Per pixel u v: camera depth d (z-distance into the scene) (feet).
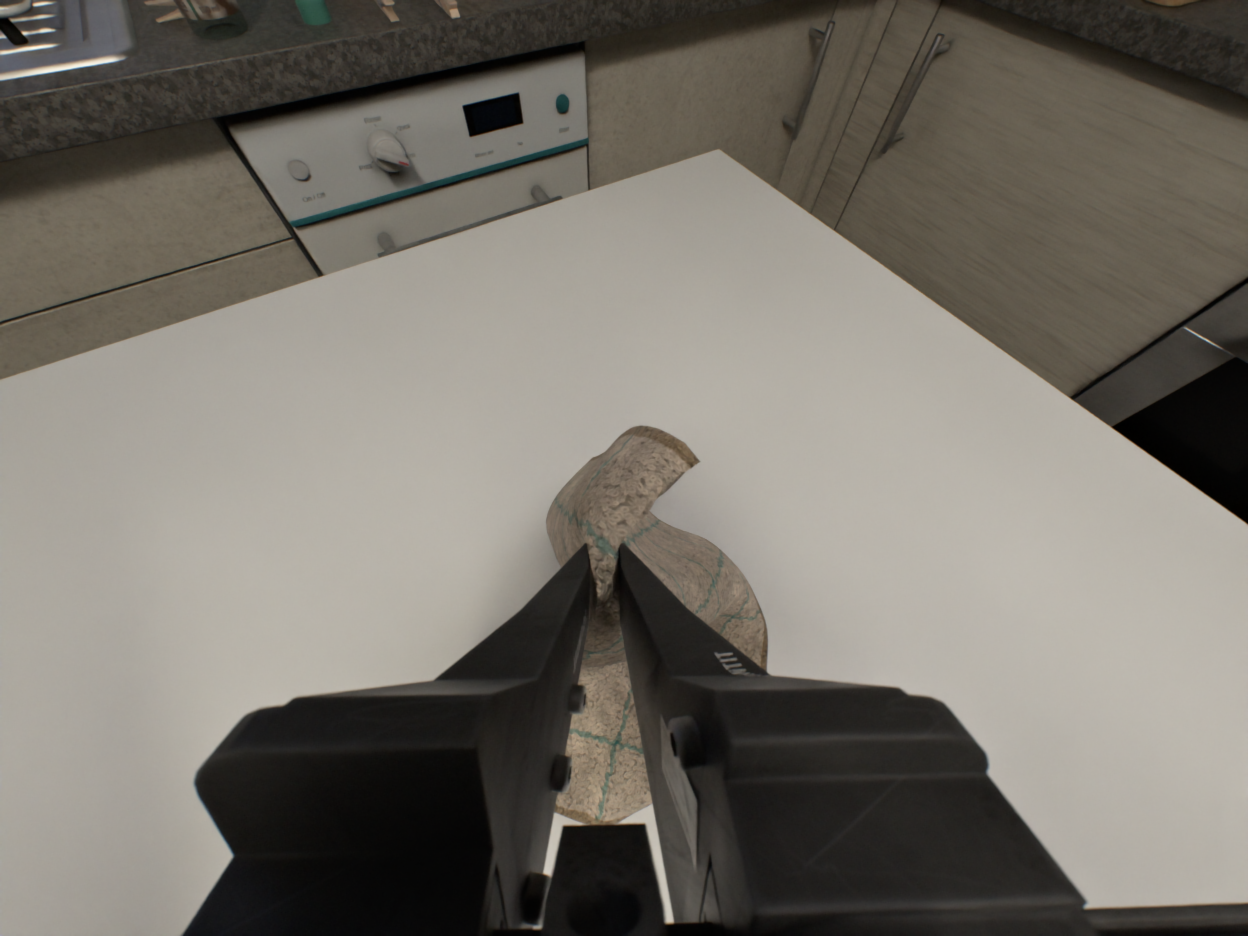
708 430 1.120
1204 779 0.774
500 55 1.687
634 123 2.308
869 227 3.165
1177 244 2.013
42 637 0.844
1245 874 0.711
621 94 2.162
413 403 1.141
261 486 1.013
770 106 2.691
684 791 0.205
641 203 1.618
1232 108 1.740
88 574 0.905
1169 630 0.900
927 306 1.374
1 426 1.077
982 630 0.891
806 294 1.389
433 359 1.217
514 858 0.198
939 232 2.804
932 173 2.690
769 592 0.920
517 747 0.193
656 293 1.374
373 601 0.892
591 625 0.400
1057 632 0.893
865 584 0.933
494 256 1.446
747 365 1.234
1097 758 0.786
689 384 1.194
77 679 0.810
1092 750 0.792
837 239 1.536
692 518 0.999
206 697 0.801
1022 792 0.759
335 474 1.033
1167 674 0.858
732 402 1.167
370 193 1.857
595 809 0.702
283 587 0.901
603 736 0.758
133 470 1.026
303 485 1.017
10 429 1.073
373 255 2.066
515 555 0.946
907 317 1.347
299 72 1.437
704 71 2.301
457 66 1.642
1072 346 2.501
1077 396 2.528
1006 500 1.041
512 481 1.035
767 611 0.900
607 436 1.104
